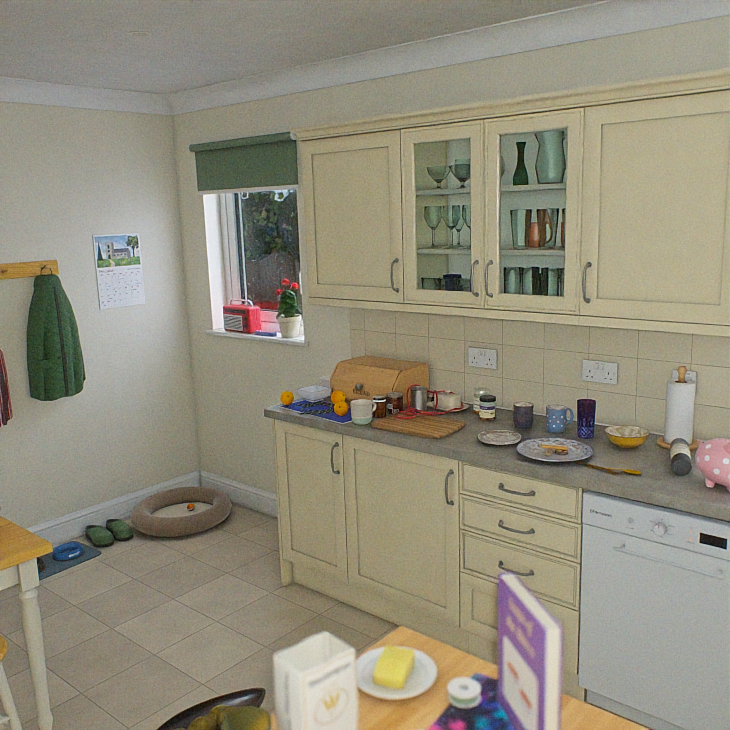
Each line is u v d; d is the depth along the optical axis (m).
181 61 3.502
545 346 3.190
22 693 2.948
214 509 4.439
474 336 3.414
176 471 4.890
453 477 2.908
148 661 3.132
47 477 4.228
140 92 4.291
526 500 2.711
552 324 3.151
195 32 2.956
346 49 3.363
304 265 4.055
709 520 2.292
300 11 2.699
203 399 4.868
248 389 4.550
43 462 4.201
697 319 2.464
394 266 3.246
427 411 3.376
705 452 2.349
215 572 3.892
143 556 4.103
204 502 4.703
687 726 2.449
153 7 2.583
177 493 4.694
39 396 4.052
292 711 1.201
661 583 2.422
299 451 3.479
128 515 4.631
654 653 2.480
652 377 2.913
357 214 3.341
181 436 4.890
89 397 4.369
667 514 2.362
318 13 2.735
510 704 1.317
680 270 2.479
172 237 4.675
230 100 4.196
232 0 2.531
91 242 4.274
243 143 4.130
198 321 4.757
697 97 2.347
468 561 2.934
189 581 3.805
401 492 3.109
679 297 2.497
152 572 3.915
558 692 1.180
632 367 2.958
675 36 2.654
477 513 2.864
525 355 3.260
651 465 2.592
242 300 4.486
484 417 3.190
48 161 4.039
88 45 3.115
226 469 4.837
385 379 3.453
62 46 3.117
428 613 3.117
